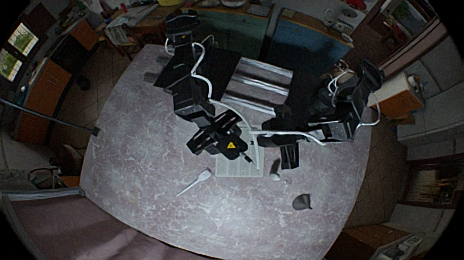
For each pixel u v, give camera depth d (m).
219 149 0.283
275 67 0.792
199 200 0.651
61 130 1.586
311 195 0.656
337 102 0.252
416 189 1.328
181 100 0.267
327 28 1.006
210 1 0.974
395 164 1.510
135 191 0.649
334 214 0.621
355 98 0.222
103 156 0.687
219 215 0.634
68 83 1.698
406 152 1.553
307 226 0.610
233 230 0.613
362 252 0.613
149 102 0.764
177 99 0.271
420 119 1.067
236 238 0.601
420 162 1.122
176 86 0.278
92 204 0.592
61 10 0.715
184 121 0.740
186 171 0.684
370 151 1.571
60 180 0.713
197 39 1.533
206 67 0.726
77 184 0.865
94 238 0.333
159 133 0.725
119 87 0.789
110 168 0.673
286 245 0.582
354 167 0.687
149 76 0.772
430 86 0.702
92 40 1.725
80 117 1.644
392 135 1.631
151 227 0.601
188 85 0.269
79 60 1.682
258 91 0.783
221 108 0.758
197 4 1.035
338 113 0.229
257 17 0.995
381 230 0.904
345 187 0.660
